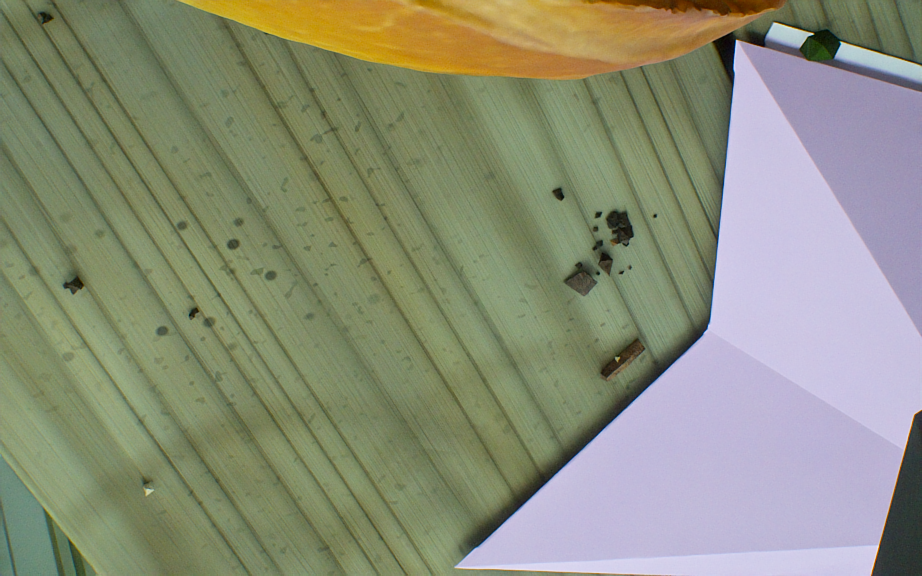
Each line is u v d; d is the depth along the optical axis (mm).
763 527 371
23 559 726
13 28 308
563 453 378
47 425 346
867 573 388
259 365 351
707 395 370
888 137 351
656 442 373
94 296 335
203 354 347
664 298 366
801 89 344
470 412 368
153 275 336
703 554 374
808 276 355
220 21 316
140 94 319
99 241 330
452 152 339
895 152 351
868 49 349
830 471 367
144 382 347
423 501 376
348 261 345
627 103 343
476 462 374
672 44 256
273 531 370
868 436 366
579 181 348
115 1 310
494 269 353
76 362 341
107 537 361
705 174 354
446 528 380
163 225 332
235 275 340
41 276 331
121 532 362
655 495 374
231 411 354
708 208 358
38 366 340
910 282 352
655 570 391
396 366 358
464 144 339
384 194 340
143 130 322
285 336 349
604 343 368
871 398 362
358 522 374
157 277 337
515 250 352
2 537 748
